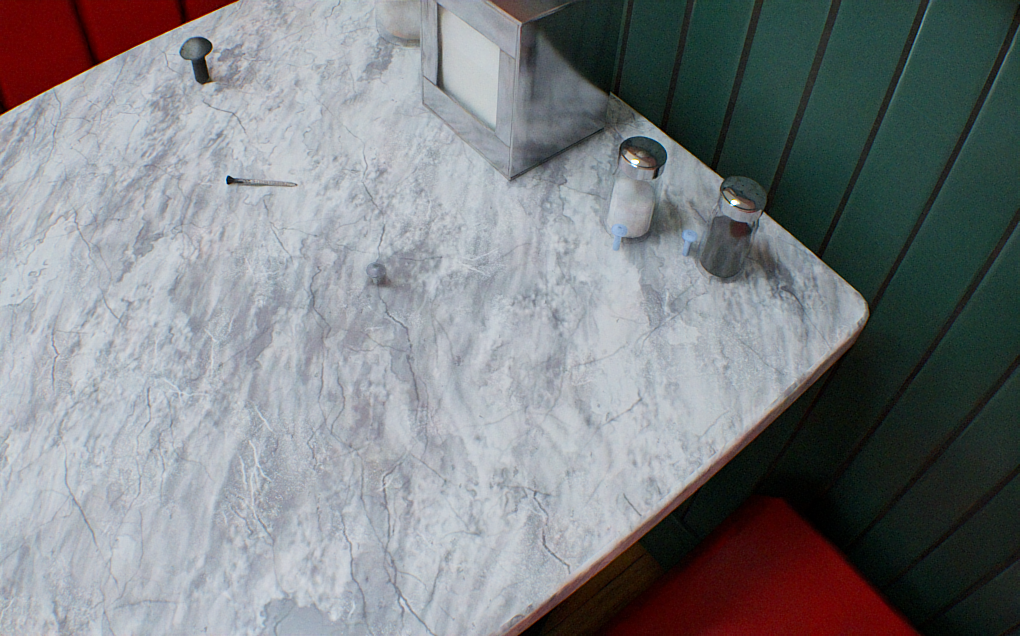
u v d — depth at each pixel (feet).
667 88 2.473
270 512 1.617
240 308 1.924
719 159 2.444
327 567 1.551
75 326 1.874
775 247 2.089
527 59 1.911
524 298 1.965
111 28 3.707
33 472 1.631
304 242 2.053
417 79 2.456
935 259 1.926
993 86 1.560
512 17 1.827
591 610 3.918
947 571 2.353
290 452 1.702
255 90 2.418
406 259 2.028
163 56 2.532
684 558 2.633
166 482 1.643
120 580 1.501
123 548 1.544
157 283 1.962
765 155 2.276
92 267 1.988
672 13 2.292
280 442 1.715
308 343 1.871
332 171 2.207
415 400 1.790
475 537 1.602
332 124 2.324
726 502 3.315
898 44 1.726
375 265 1.947
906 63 1.735
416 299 1.955
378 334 1.892
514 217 2.121
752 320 1.943
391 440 1.729
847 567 2.524
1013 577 2.100
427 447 1.722
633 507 1.648
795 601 2.449
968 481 2.132
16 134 2.305
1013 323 1.787
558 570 1.563
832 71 1.932
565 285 1.992
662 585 2.553
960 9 1.536
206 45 2.336
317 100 2.389
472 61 2.105
